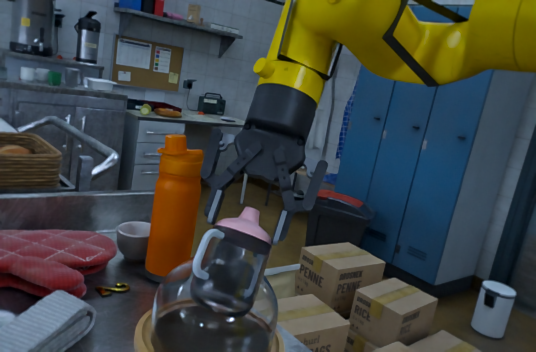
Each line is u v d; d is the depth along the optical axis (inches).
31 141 46.18
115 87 160.56
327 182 154.65
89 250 30.03
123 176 147.34
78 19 138.48
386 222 129.95
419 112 122.37
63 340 22.63
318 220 125.80
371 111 133.48
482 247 133.48
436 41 20.69
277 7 193.04
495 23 15.12
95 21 138.09
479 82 110.97
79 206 36.13
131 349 24.13
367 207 126.78
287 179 20.45
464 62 17.19
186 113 163.73
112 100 130.45
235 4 180.53
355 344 72.12
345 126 167.19
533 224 127.68
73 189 40.79
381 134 131.00
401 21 19.84
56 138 123.41
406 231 125.36
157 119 142.77
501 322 107.28
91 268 30.31
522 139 125.56
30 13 128.47
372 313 70.63
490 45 15.54
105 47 155.03
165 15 157.03
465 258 127.30
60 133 123.68
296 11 21.24
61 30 145.70
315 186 20.54
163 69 168.64
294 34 21.06
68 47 148.20
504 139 121.95
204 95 182.83
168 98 173.71
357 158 137.17
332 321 61.87
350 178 139.12
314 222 126.03
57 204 35.07
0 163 37.53
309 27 20.68
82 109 125.40
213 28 166.75
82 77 127.22
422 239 121.95
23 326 21.66
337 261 78.09
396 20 19.31
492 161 121.29
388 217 129.46
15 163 38.29
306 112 20.74
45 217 34.80
